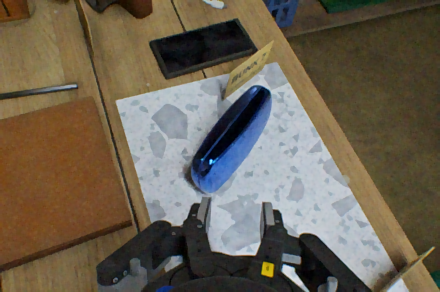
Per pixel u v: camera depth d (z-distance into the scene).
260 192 0.471
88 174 0.450
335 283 0.179
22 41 0.566
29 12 0.597
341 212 0.465
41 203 0.428
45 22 0.589
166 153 0.489
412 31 1.765
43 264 0.411
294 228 0.451
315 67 1.608
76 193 0.437
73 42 0.573
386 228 0.460
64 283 0.403
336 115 1.490
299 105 0.543
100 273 0.176
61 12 0.602
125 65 0.558
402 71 1.633
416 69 1.645
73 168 0.452
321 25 1.478
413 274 0.434
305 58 1.630
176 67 0.548
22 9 0.575
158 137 0.500
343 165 0.500
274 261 0.184
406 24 1.786
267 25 0.621
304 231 0.450
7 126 0.474
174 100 0.532
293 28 1.458
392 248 0.448
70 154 0.461
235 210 0.457
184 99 0.534
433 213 1.309
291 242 0.221
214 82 0.553
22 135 0.470
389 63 1.651
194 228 0.221
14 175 0.443
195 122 0.516
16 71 0.538
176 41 0.574
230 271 0.184
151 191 0.461
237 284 0.134
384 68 1.634
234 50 0.573
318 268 0.197
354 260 0.437
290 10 1.388
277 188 0.475
